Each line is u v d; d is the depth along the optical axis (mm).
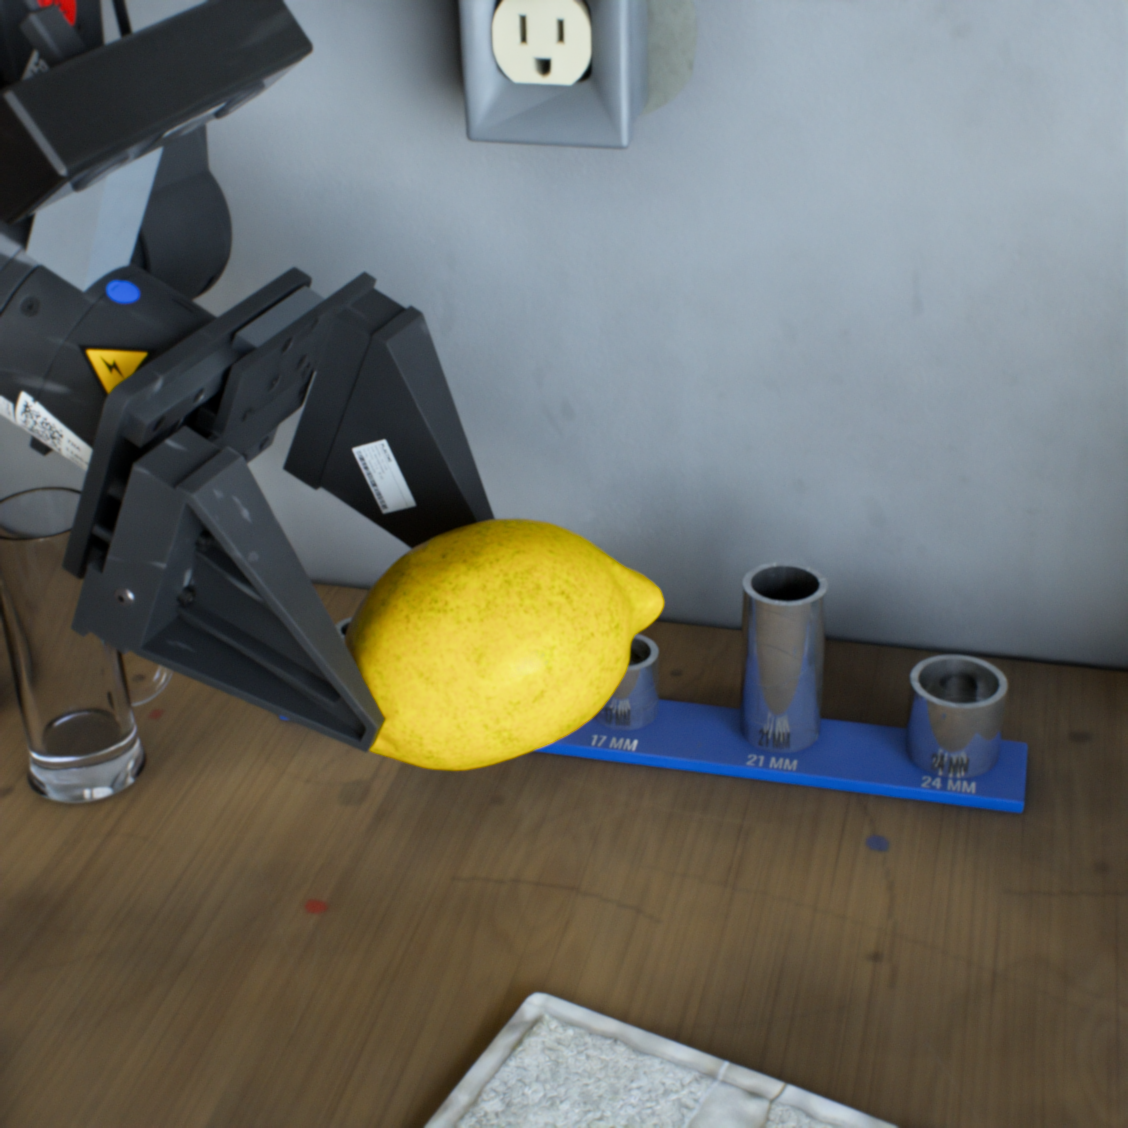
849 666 729
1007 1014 566
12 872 634
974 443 697
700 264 688
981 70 630
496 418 741
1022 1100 536
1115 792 657
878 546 728
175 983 586
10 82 542
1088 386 676
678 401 718
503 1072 545
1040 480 698
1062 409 682
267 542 530
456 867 631
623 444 733
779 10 636
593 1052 551
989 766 658
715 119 660
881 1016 566
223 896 621
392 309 611
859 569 735
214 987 584
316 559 796
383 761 683
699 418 719
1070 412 682
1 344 565
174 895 622
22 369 565
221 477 520
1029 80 628
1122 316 660
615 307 705
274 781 674
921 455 705
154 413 534
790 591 668
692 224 681
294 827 651
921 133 645
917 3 624
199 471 518
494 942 598
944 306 674
